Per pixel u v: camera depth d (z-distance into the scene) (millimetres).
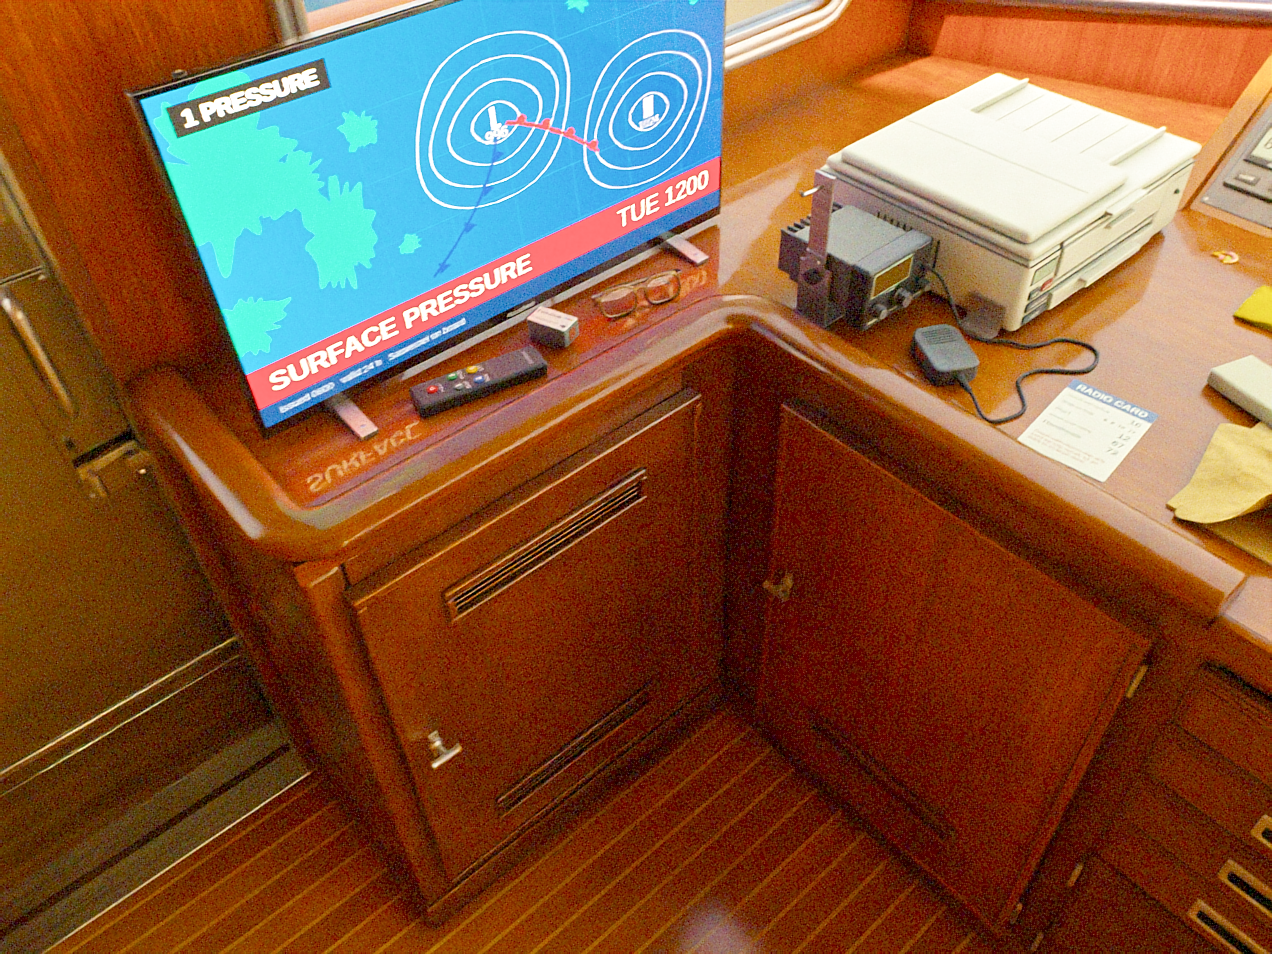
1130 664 1120
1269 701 1133
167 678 1668
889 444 1286
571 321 1335
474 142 1198
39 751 1577
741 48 1685
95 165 1132
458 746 1392
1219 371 1257
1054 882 1473
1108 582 1123
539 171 1284
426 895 1659
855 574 1438
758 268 1477
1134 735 1208
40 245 1191
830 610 1532
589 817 1847
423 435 1240
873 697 1558
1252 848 1141
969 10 1889
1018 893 1507
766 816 1841
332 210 1121
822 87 1884
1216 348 1325
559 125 1268
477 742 1473
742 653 1866
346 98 1066
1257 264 1456
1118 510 1089
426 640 1273
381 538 1154
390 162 1138
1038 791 1361
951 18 1913
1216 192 1550
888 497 1302
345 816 1859
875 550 1376
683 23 1316
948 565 1277
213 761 1840
